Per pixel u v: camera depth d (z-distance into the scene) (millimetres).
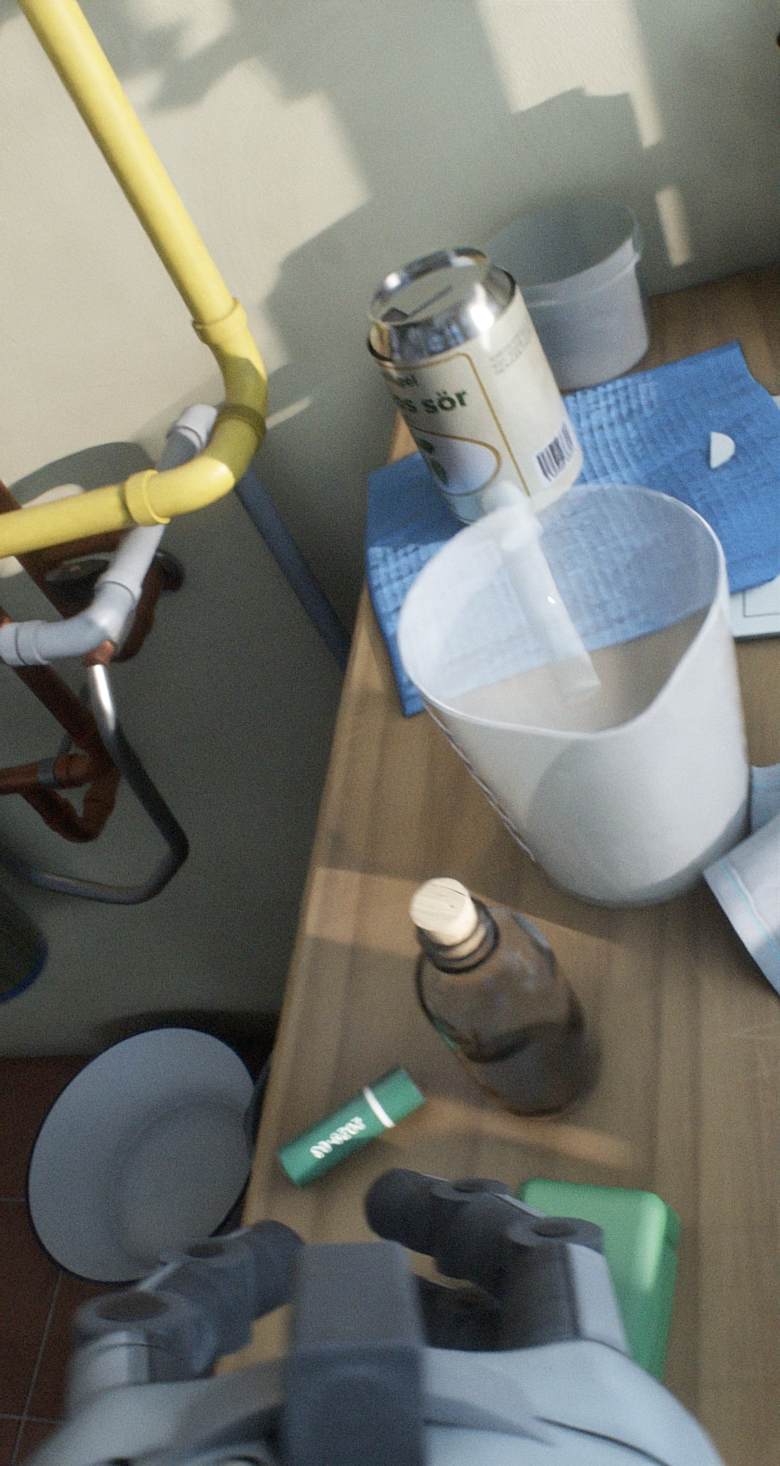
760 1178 324
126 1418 134
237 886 1177
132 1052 1419
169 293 670
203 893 1196
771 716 424
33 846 1162
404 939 419
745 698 434
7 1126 1528
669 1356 302
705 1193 326
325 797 479
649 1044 361
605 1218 301
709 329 592
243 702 951
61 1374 1278
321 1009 413
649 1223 298
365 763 482
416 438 506
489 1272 212
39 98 587
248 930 1246
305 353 693
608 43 540
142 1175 1405
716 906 384
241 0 541
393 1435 113
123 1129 1435
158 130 595
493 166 593
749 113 557
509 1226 215
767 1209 318
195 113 587
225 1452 120
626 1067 359
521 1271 193
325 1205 365
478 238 625
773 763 411
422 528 564
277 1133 387
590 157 584
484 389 472
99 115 497
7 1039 1560
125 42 561
